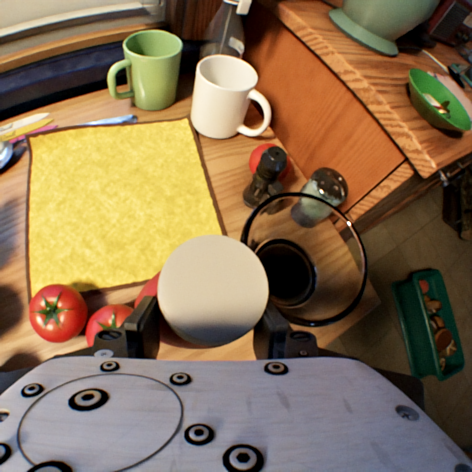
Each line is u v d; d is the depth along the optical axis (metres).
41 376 0.051
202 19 0.379
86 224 0.291
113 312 0.226
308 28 0.308
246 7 0.275
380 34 0.308
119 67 0.296
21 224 0.272
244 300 0.122
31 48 0.305
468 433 1.007
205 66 0.331
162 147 0.358
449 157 0.265
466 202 1.461
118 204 0.311
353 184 0.381
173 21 0.379
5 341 0.223
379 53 0.328
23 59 0.301
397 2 0.248
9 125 0.313
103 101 0.371
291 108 0.428
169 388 0.053
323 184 0.294
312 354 0.087
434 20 0.437
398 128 0.269
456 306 1.292
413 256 1.336
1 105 0.299
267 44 0.405
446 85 0.354
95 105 0.364
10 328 0.229
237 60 0.335
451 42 0.525
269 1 0.336
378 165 0.330
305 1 0.355
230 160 0.380
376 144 0.319
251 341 0.291
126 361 0.065
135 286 0.281
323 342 0.310
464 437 0.994
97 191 0.310
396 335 1.125
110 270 0.281
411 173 0.293
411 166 0.289
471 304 1.332
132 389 0.051
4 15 0.256
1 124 0.313
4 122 0.315
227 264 0.127
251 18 0.405
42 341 0.235
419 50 0.417
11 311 0.236
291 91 0.410
